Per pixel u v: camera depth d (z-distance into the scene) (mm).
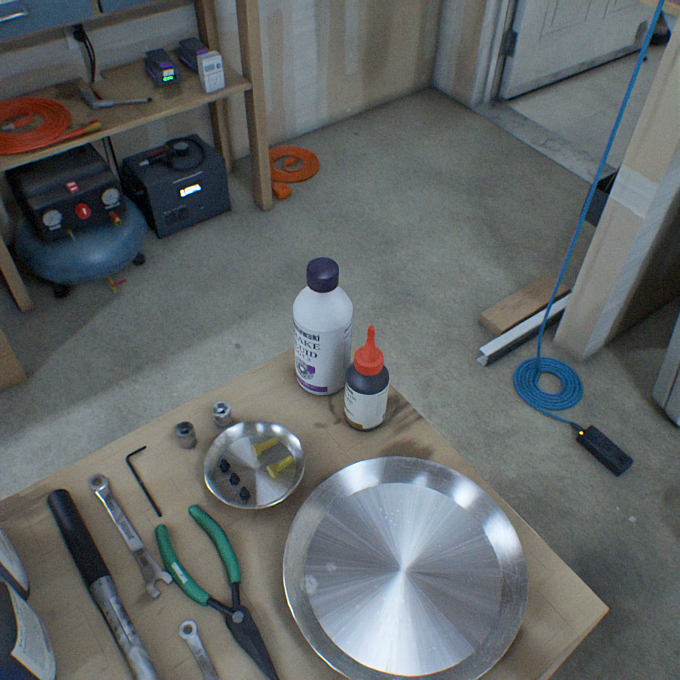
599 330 1848
